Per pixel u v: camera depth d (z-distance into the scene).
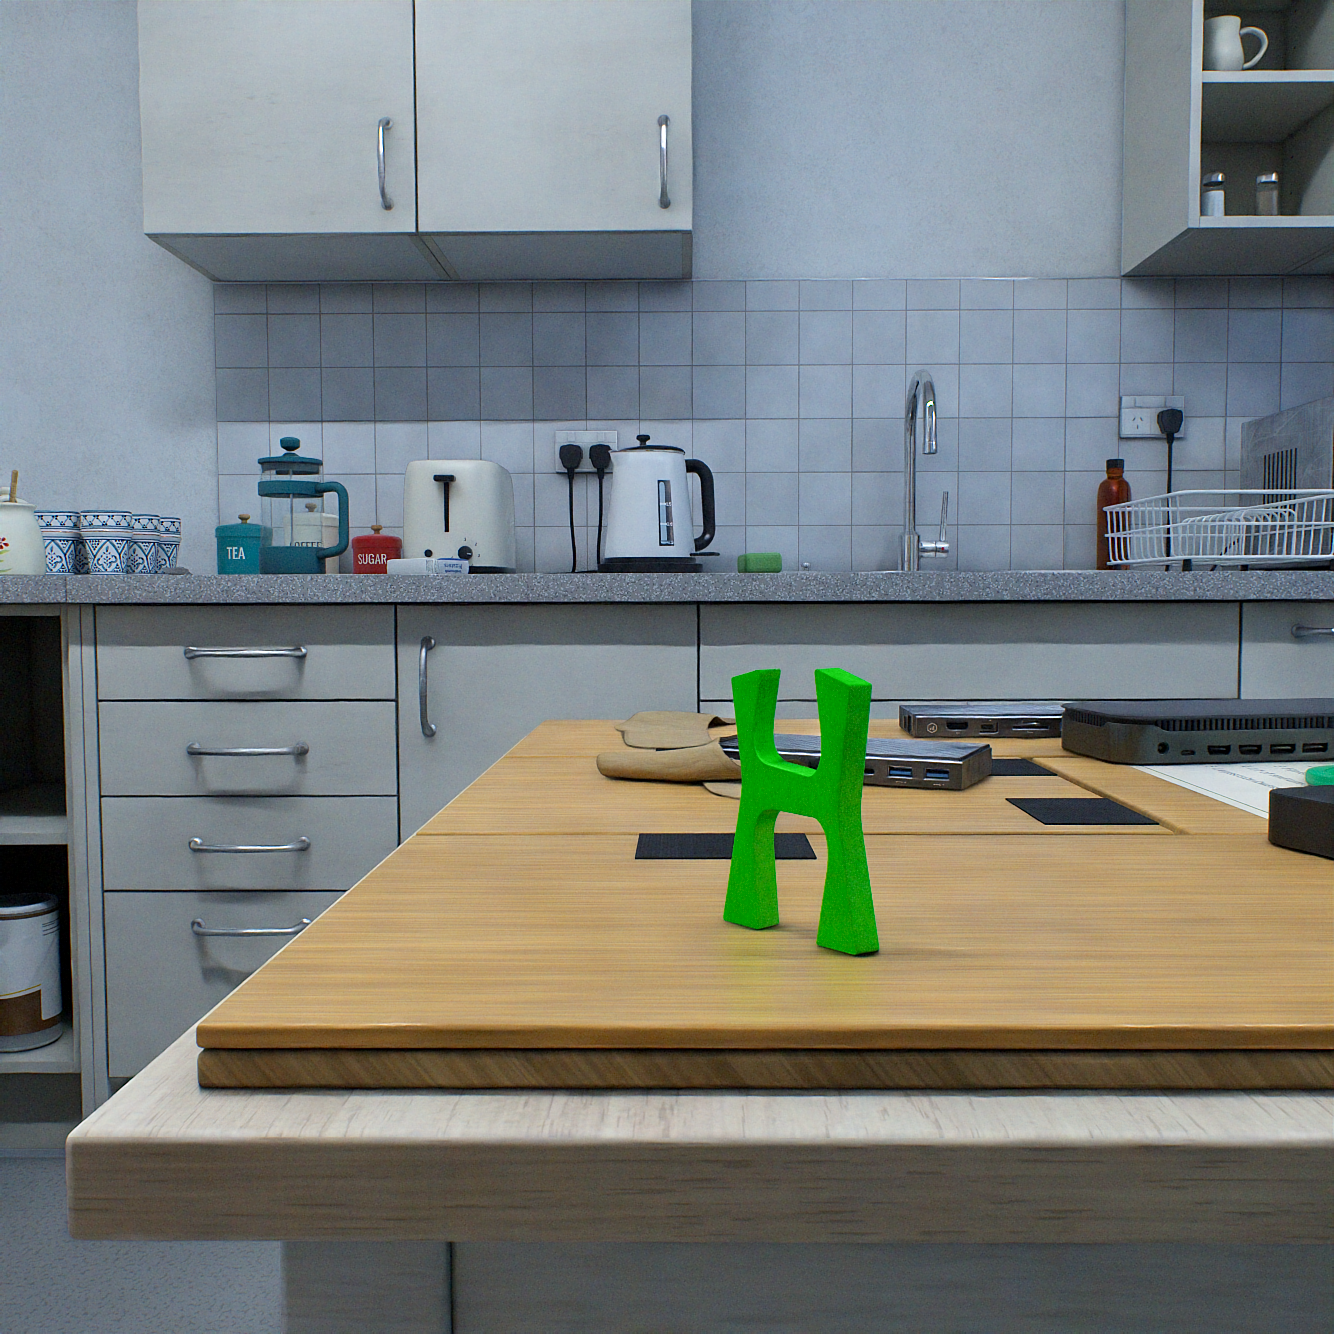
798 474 2.402
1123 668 1.853
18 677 2.381
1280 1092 0.299
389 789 1.875
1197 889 0.437
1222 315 2.376
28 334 2.412
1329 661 1.849
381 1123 0.283
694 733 0.914
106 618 1.866
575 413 2.400
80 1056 1.924
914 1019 0.304
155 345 2.410
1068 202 2.376
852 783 0.361
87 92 2.385
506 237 2.104
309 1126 0.282
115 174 2.393
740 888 0.390
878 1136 0.277
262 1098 0.298
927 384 2.153
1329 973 0.340
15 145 2.392
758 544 2.410
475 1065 0.302
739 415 2.397
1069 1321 0.320
